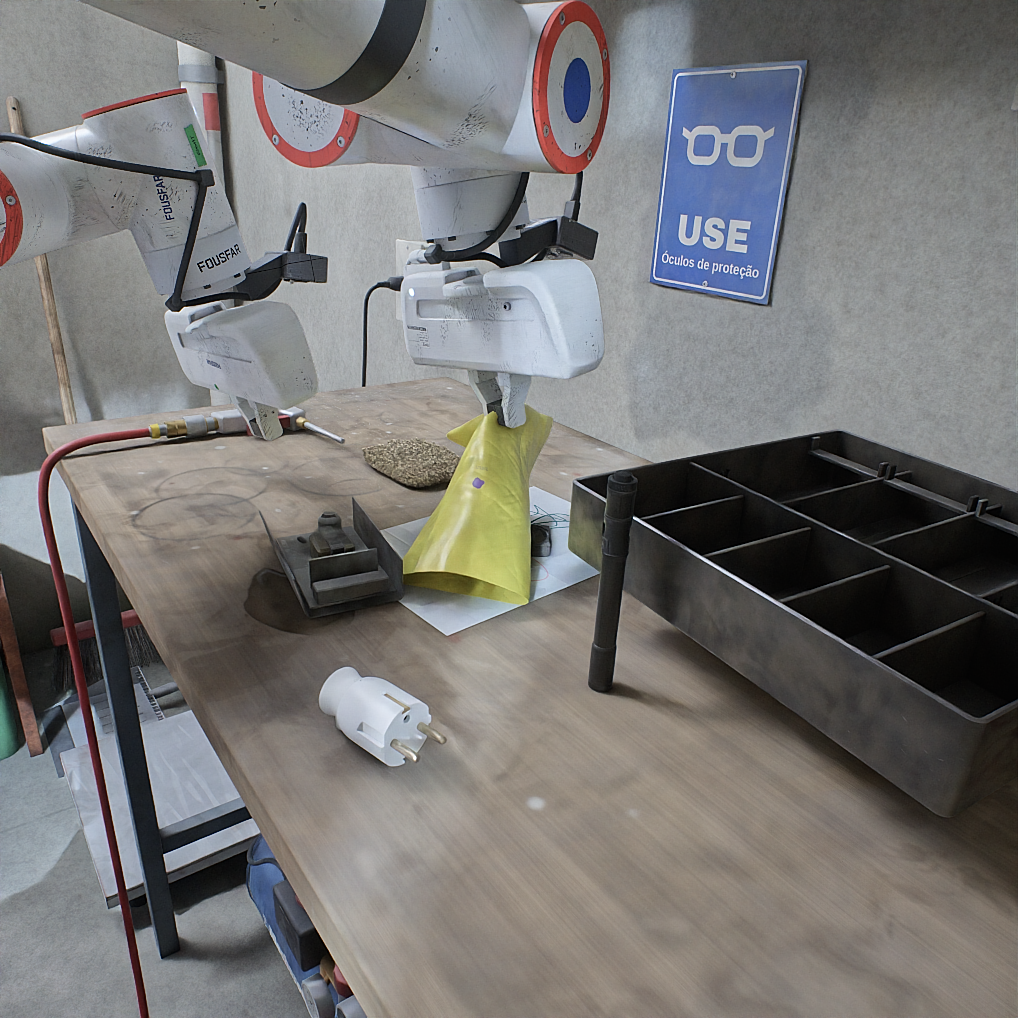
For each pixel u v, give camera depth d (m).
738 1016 0.304
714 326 0.789
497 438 0.619
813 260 0.688
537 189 0.960
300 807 0.393
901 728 0.339
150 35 1.645
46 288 1.634
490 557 0.569
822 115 0.655
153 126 0.572
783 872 0.369
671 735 0.457
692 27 0.738
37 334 1.715
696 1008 0.306
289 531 0.682
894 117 0.609
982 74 0.554
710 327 0.793
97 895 1.319
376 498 0.757
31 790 1.528
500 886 0.355
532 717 0.467
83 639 1.819
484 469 0.600
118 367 1.836
